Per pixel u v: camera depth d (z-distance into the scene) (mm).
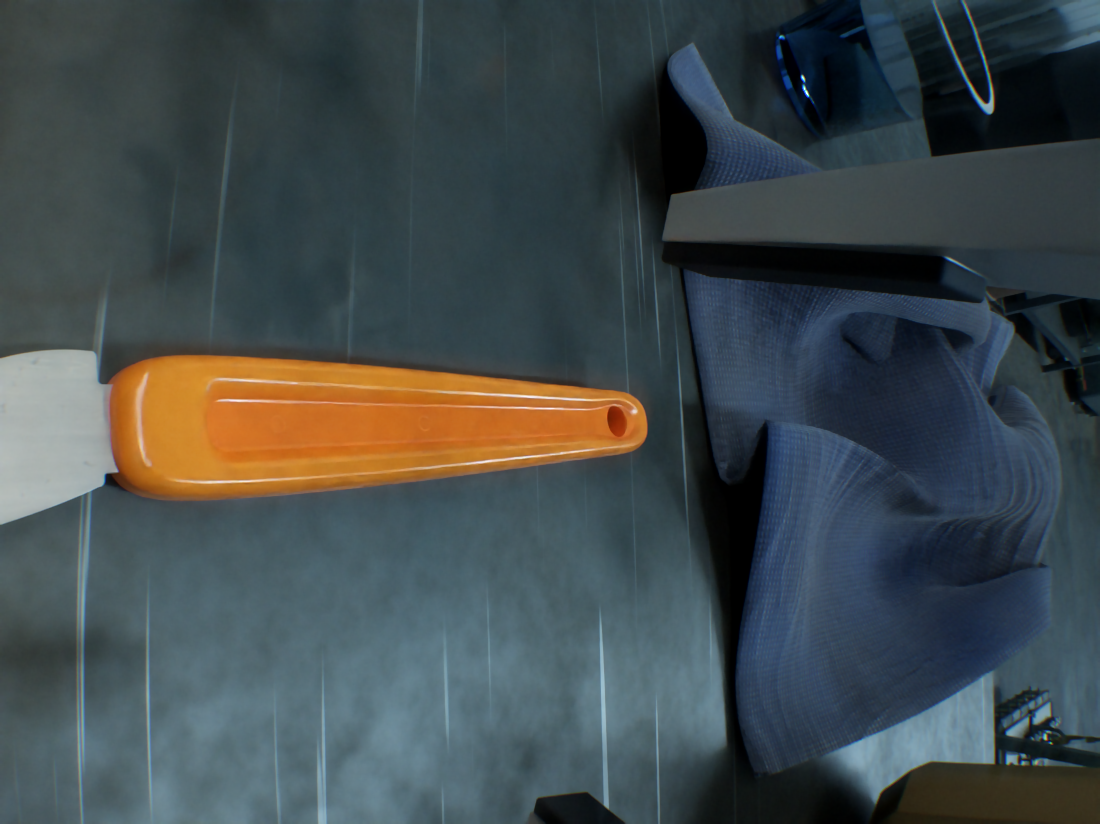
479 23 188
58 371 107
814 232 70
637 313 211
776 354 246
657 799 188
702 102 229
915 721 301
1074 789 209
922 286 65
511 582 167
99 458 109
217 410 121
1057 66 2468
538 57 201
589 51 217
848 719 241
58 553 108
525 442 165
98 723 108
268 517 133
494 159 184
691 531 212
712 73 264
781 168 217
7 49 111
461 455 152
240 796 120
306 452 130
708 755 204
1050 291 63
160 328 125
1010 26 2753
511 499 171
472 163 179
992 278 65
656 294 218
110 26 124
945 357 267
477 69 185
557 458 171
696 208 84
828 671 245
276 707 128
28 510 101
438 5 179
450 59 179
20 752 99
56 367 107
